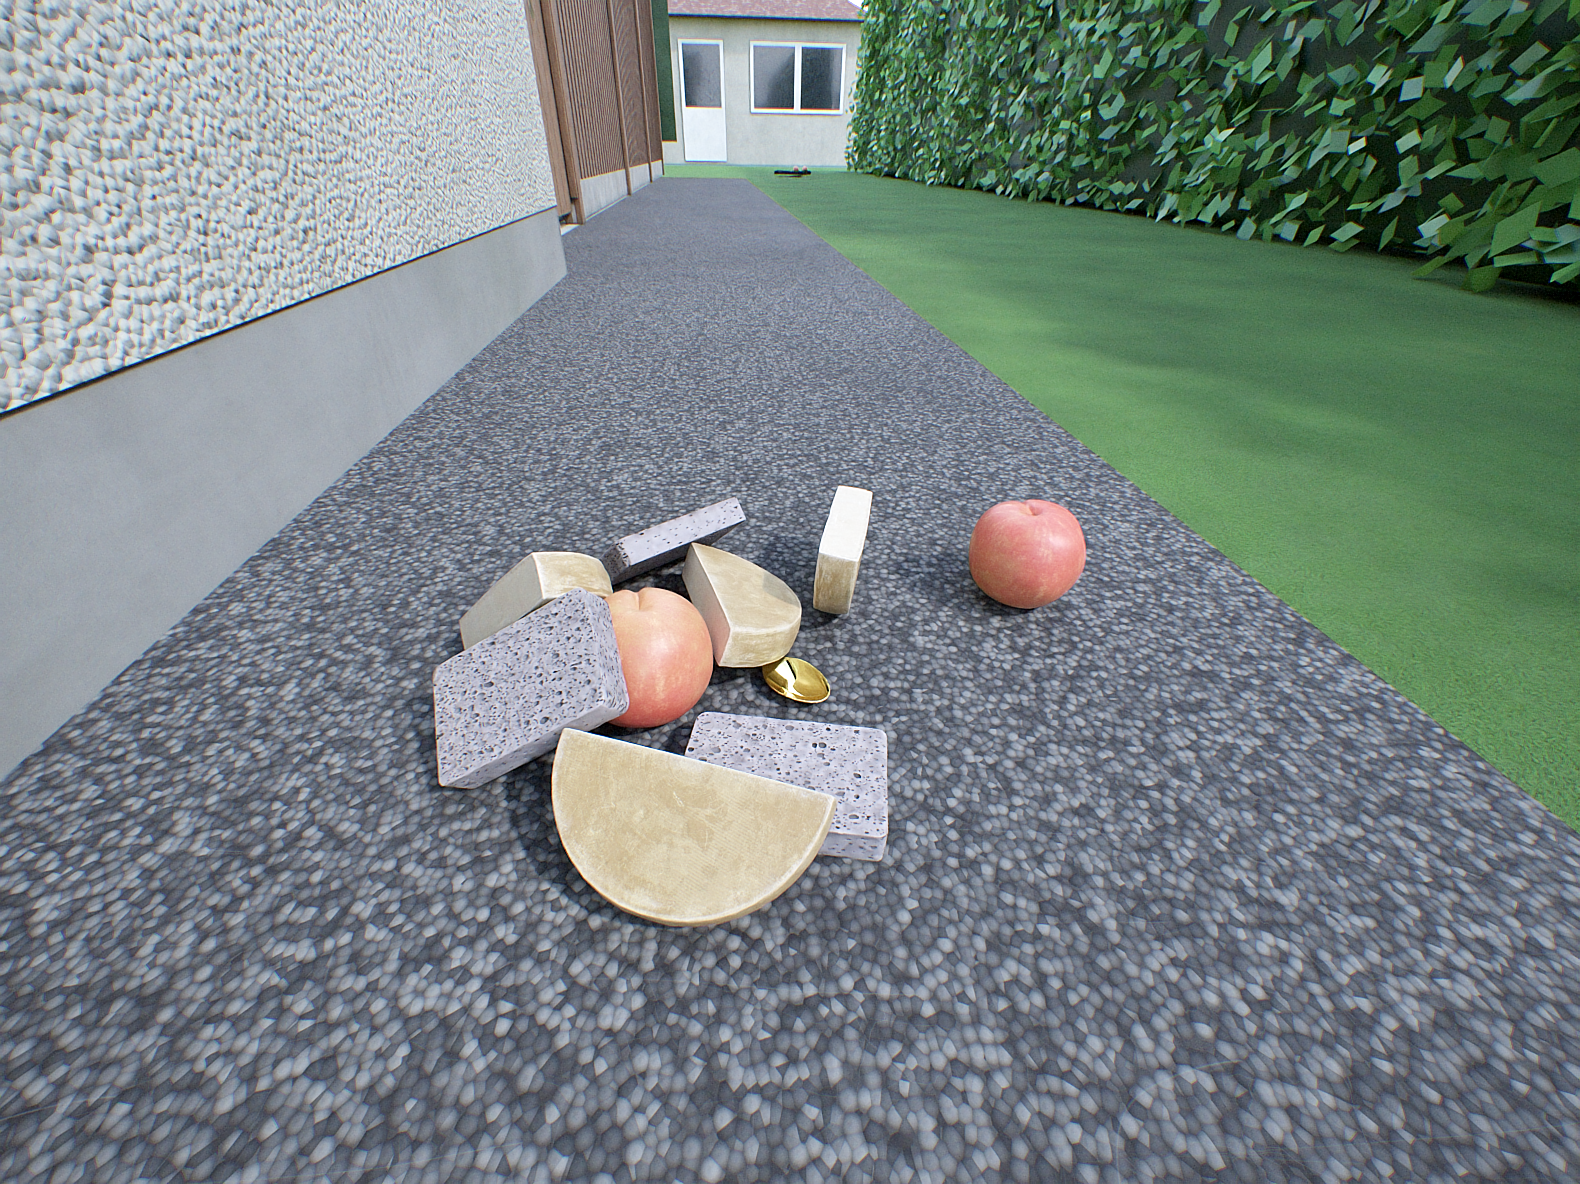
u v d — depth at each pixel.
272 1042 0.248
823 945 0.281
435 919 0.288
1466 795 0.352
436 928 0.285
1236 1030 0.256
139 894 0.296
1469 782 0.359
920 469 0.703
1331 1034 0.255
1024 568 0.449
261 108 0.576
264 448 0.566
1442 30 2.177
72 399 0.400
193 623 0.463
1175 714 0.400
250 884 0.301
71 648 0.392
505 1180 0.216
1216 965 0.276
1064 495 0.654
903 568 0.536
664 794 0.289
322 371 0.654
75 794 0.341
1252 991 0.268
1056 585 0.452
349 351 0.703
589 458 0.717
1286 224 2.809
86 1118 0.228
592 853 0.281
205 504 0.498
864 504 0.489
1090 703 0.407
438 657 0.436
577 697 0.313
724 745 0.348
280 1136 0.225
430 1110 0.231
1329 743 0.382
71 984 0.264
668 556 0.501
